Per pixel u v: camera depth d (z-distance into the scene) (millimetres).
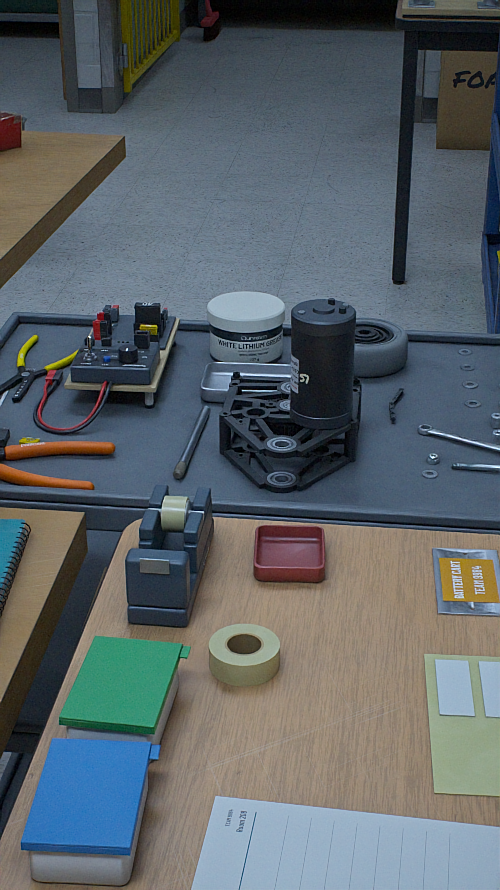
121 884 836
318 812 895
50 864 832
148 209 4519
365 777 926
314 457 1378
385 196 4647
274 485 1326
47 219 2113
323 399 1332
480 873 847
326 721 979
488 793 911
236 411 1385
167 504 1132
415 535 1208
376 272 3986
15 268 1986
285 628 1081
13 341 1659
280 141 5281
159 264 4047
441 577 1143
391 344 1555
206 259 4086
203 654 1051
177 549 1153
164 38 6418
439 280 3926
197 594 1124
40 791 862
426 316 3682
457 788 915
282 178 4837
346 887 837
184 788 917
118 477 1353
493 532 1265
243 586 1135
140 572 1060
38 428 1450
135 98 5911
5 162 2361
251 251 4149
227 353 1582
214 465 1376
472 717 982
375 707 993
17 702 1077
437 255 4116
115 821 838
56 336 1673
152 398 1490
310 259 4085
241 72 6371
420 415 1477
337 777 926
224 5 7905
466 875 846
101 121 5557
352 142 5268
